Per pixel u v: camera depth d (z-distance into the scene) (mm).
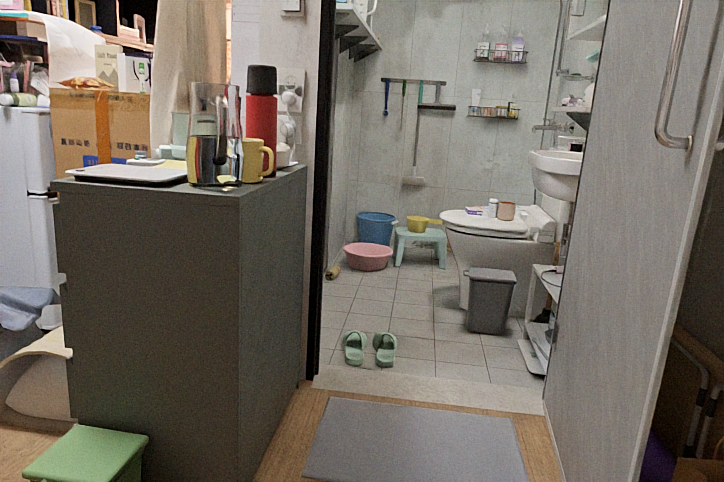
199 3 1672
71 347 1172
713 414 1331
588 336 1312
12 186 1938
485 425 1657
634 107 1150
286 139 1641
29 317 1701
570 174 1717
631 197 1105
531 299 2286
